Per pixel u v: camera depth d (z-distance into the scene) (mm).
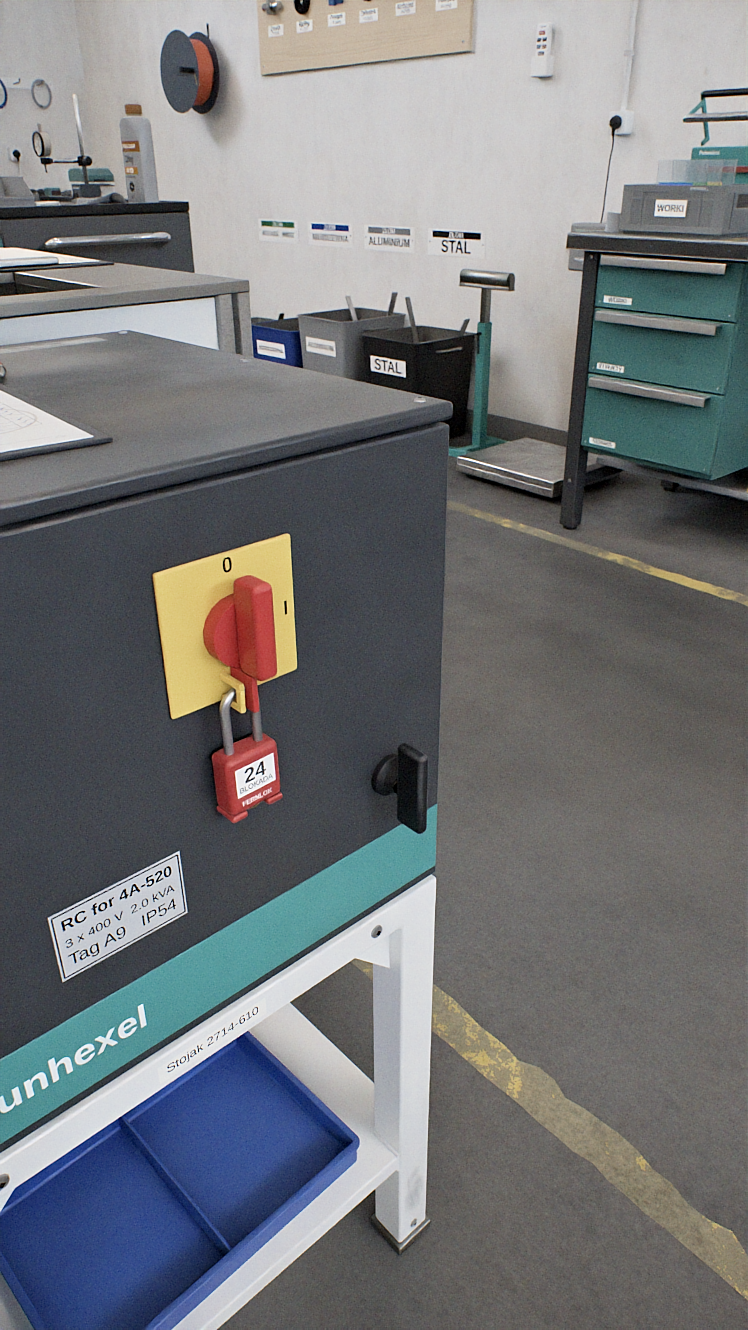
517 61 3302
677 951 1370
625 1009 1276
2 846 484
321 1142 928
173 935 592
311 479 538
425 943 807
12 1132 556
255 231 4677
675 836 1604
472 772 1777
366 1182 895
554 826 1630
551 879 1509
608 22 3017
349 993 1303
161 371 689
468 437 3971
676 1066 1195
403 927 775
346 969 1342
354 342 3899
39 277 1031
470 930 1410
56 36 5204
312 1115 952
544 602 2467
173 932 591
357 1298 952
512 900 1467
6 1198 596
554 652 2213
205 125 4699
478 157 3553
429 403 591
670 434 2572
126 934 564
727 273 2313
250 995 672
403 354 3654
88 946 547
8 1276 793
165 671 513
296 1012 1076
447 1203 1039
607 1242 1000
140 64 4935
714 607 2433
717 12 2766
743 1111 1138
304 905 671
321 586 574
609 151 3156
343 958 731
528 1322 931
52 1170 897
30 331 857
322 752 628
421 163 3764
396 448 576
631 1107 1143
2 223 2031
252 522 520
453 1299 951
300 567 556
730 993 1300
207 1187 888
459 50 3442
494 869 1532
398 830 718
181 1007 620
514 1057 1208
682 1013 1270
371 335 3828
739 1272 972
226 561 513
